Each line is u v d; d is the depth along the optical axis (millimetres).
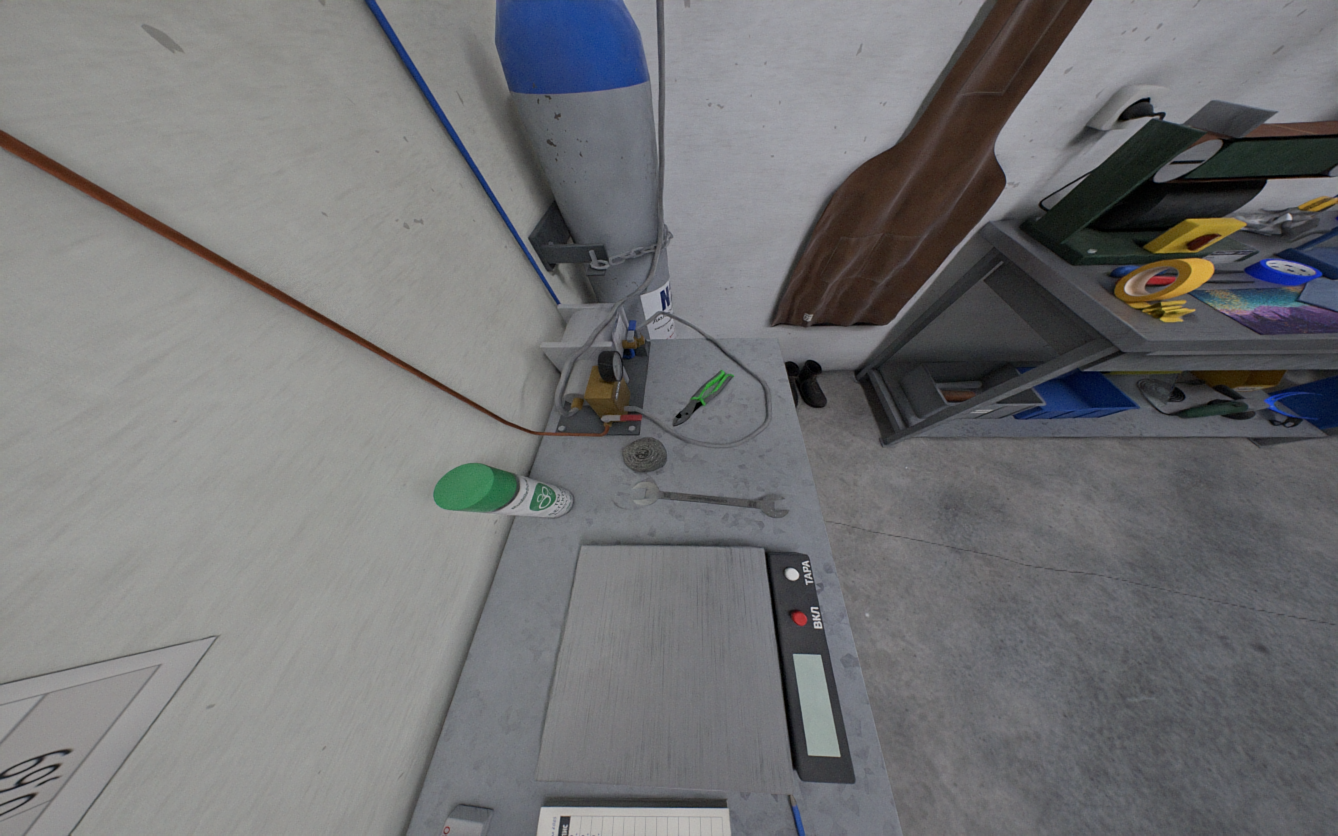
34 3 136
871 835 290
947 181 718
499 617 406
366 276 275
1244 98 598
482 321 426
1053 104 610
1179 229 617
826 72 572
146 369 164
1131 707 848
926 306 1162
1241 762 783
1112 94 595
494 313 451
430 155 342
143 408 163
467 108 398
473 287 408
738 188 769
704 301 1153
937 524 1155
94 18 150
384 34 291
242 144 199
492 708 353
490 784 318
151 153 166
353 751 264
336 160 252
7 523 131
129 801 159
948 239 870
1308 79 572
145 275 164
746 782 283
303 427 230
